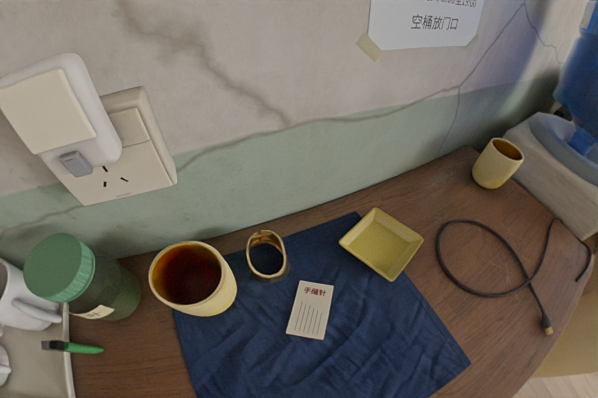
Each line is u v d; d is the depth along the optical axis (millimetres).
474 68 267
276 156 240
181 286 226
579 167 230
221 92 172
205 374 158
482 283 206
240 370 164
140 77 142
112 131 116
